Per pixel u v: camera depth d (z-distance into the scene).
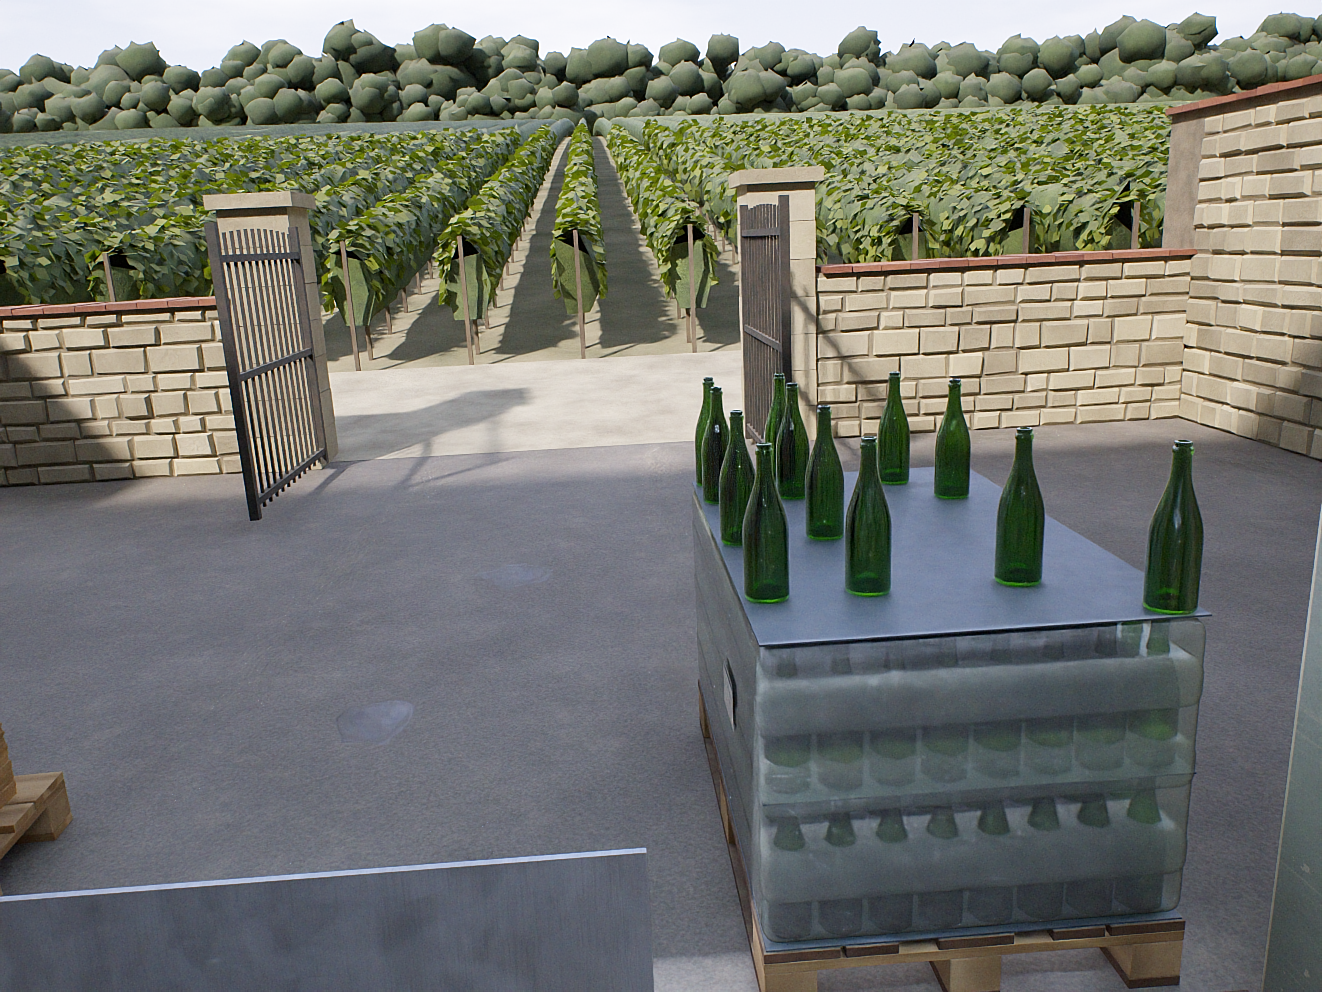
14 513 6.063
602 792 2.670
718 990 1.949
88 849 2.526
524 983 0.900
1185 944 2.010
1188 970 1.940
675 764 2.793
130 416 6.714
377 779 2.793
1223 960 1.962
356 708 3.235
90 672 3.628
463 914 0.883
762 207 5.794
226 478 6.740
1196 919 2.079
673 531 5.012
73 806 2.731
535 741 2.963
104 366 6.633
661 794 2.646
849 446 6.770
